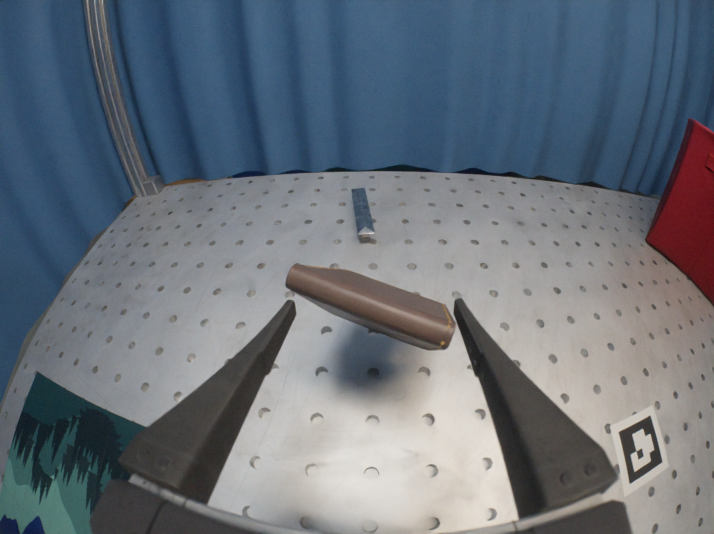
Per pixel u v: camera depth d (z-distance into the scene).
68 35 0.258
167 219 0.501
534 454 0.058
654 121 0.407
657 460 0.133
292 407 0.249
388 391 0.259
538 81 0.436
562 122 0.487
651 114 0.402
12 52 0.143
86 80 0.364
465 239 0.419
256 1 0.362
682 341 0.228
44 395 0.209
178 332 0.311
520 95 0.466
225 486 0.185
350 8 0.377
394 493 0.186
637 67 0.338
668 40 0.249
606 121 0.461
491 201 0.497
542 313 0.310
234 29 0.404
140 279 0.380
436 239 0.421
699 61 0.233
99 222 0.484
